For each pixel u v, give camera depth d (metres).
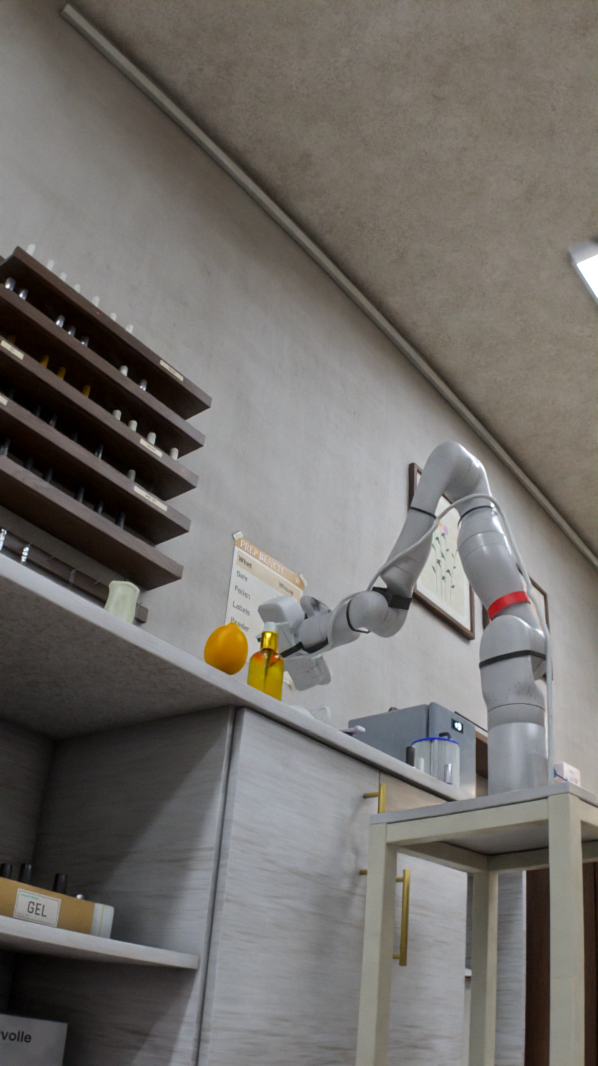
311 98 2.353
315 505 2.360
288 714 1.263
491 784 1.233
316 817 1.264
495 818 1.074
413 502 1.622
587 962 1.674
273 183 2.633
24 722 1.385
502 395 3.414
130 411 1.796
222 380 2.180
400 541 1.610
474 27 2.104
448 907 1.485
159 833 1.187
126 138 2.141
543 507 3.895
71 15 2.059
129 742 1.323
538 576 3.600
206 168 2.414
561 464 3.765
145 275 2.047
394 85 2.291
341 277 2.853
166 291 2.097
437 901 1.461
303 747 1.288
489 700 1.304
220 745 1.191
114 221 2.008
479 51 2.166
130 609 1.204
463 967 1.470
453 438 3.270
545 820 1.025
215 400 2.132
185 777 1.206
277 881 1.157
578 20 2.042
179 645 1.794
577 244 2.720
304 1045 1.096
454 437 3.281
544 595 3.547
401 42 2.169
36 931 0.866
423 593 2.690
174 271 2.146
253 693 1.214
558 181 2.515
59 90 1.971
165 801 1.209
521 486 3.740
